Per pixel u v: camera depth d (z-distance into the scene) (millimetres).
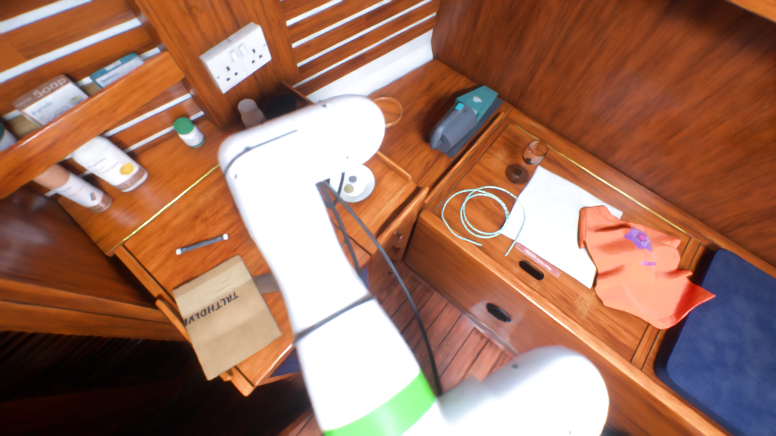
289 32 833
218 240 735
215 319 658
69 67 606
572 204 1038
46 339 518
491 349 1380
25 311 456
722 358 826
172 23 600
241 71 748
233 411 1263
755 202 894
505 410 326
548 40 951
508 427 316
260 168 398
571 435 323
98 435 842
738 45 699
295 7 792
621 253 917
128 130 766
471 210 1023
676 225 1025
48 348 533
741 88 745
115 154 699
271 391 1293
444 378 1331
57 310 497
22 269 451
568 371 349
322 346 335
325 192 507
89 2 556
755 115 763
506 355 1372
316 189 433
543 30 940
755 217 921
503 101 1189
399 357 345
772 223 903
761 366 819
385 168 830
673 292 937
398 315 1422
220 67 700
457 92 1211
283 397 1287
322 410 327
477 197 1042
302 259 372
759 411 782
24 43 544
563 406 330
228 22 682
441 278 1307
